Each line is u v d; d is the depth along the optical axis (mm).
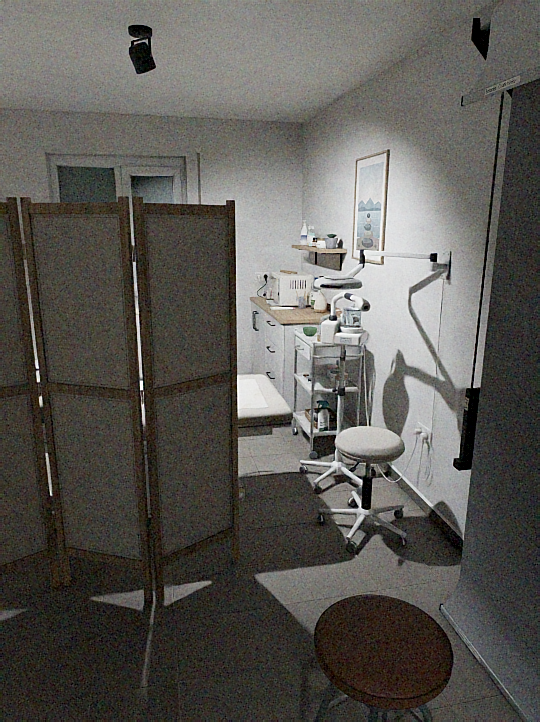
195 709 1791
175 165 4931
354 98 3737
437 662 1287
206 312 2174
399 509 2953
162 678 1912
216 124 4800
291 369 4134
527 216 1714
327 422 3710
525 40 1528
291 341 4077
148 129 4688
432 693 1229
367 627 1394
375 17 2416
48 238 1995
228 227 2159
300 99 4031
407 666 1274
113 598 2317
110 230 1920
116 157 4806
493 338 1917
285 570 2510
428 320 2883
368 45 2797
